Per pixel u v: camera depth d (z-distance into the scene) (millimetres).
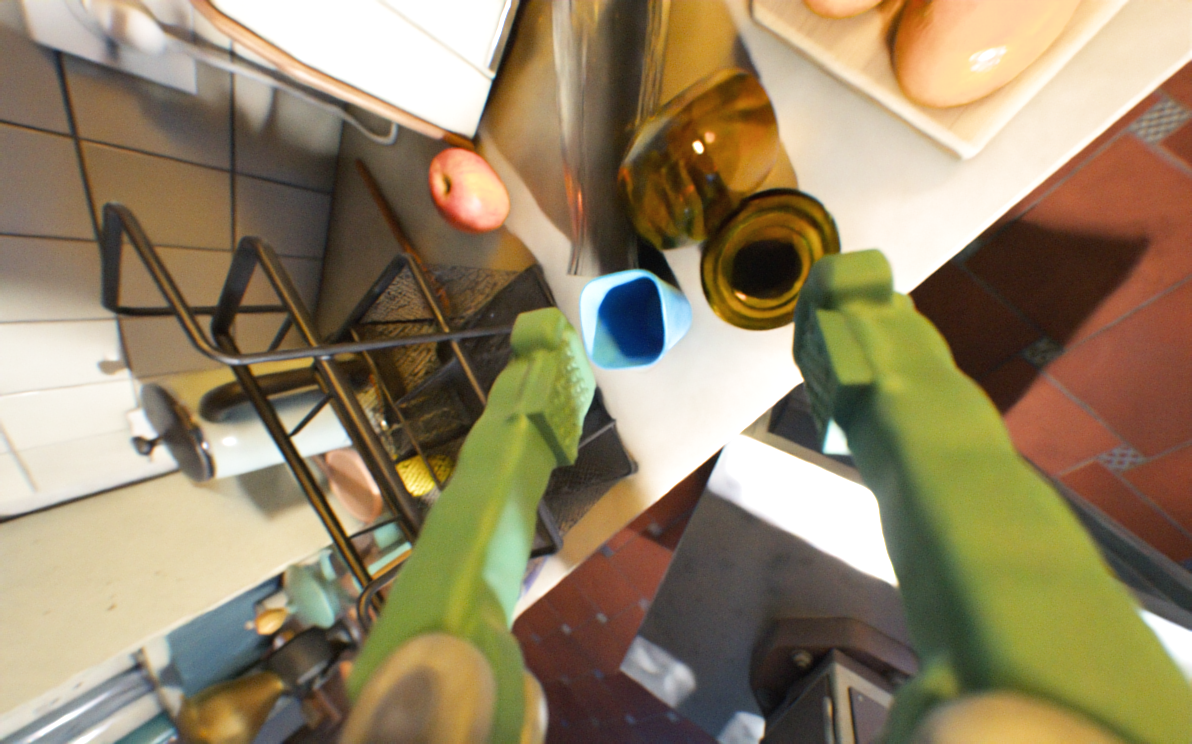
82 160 317
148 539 549
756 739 574
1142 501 850
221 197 397
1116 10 169
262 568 602
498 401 92
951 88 186
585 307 253
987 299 863
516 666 57
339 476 625
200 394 373
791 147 249
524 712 54
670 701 639
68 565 491
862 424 65
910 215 232
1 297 338
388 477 179
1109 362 806
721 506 475
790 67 237
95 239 353
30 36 257
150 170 347
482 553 62
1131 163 713
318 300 567
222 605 1021
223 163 379
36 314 361
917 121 209
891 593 411
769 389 304
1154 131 690
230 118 359
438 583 58
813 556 439
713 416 334
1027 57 172
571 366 101
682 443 357
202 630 1042
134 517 555
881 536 59
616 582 1736
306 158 425
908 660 401
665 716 1879
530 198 349
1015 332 859
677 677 612
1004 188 211
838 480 399
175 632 949
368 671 51
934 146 218
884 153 229
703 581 525
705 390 329
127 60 290
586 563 1791
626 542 1629
